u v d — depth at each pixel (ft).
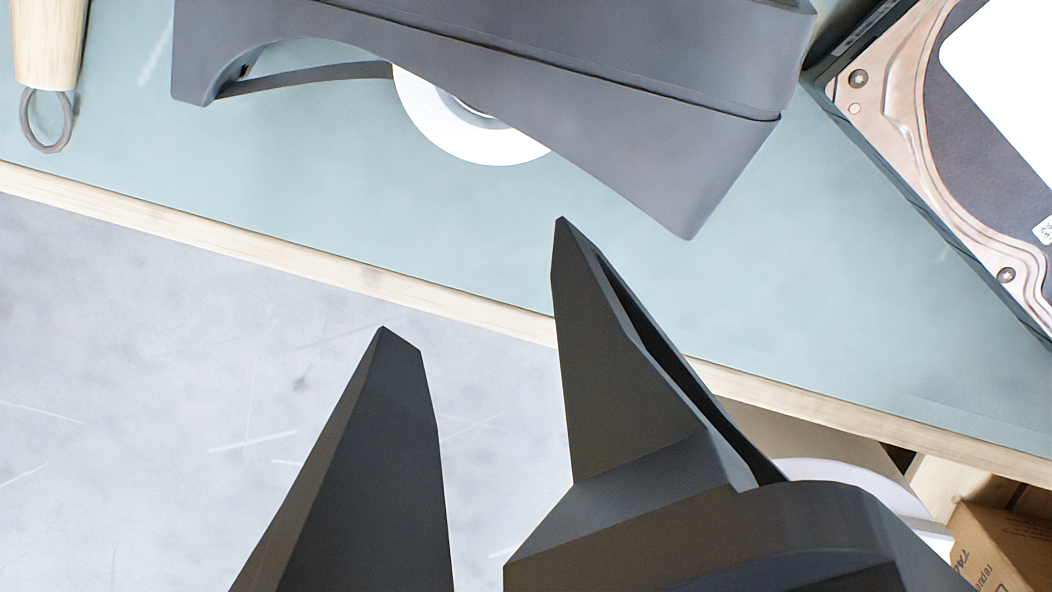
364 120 0.873
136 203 0.926
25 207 3.963
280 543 0.417
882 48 0.730
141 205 0.926
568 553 0.219
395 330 4.064
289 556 0.402
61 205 0.933
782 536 0.183
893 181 0.836
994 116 0.742
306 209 0.913
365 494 0.448
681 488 0.215
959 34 0.719
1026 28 0.713
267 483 4.450
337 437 0.452
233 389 4.251
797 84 0.828
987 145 0.752
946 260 0.883
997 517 3.483
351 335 4.091
